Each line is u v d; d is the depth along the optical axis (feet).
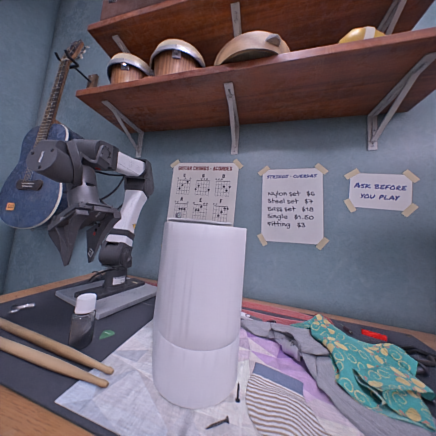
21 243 3.321
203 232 0.821
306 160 2.128
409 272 1.745
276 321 1.568
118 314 1.454
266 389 0.855
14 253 3.341
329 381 0.916
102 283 1.961
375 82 1.584
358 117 2.031
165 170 2.651
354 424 0.744
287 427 0.669
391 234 1.820
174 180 2.585
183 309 0.799
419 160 1.830
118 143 2.964
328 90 1.715
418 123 1.870
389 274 1.786
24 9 3.354
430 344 1.447
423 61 1.355
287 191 2.142
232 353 0.846
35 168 0.986
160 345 0.849
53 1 3.794
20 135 3.407
